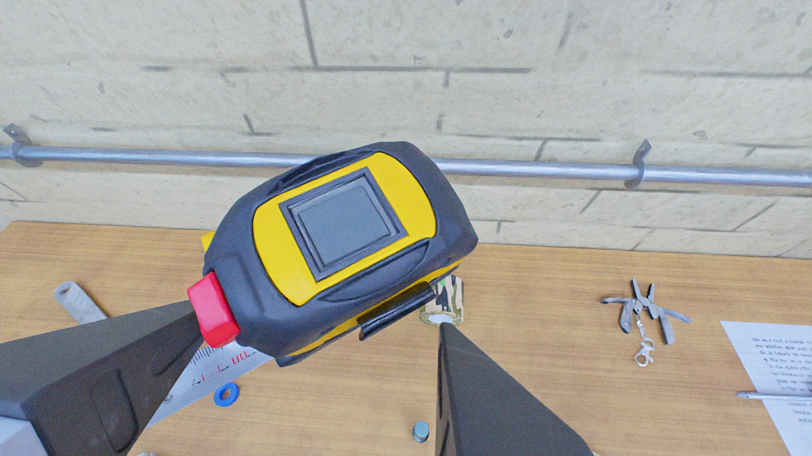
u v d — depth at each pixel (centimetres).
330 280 7.3
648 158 32.6
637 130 30.1
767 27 22.6
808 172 30.3
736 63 24.7
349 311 7.4
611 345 37.4
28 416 5.6
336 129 32.7
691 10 22.1
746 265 43.3
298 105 30.7
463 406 6.7
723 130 29.4
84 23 25.9
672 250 45.2
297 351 9.2
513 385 7.7
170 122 33.5
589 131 30.6
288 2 23.7
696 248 44.4
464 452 5.5
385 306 9.4
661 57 24.7
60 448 6.1
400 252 7.8
